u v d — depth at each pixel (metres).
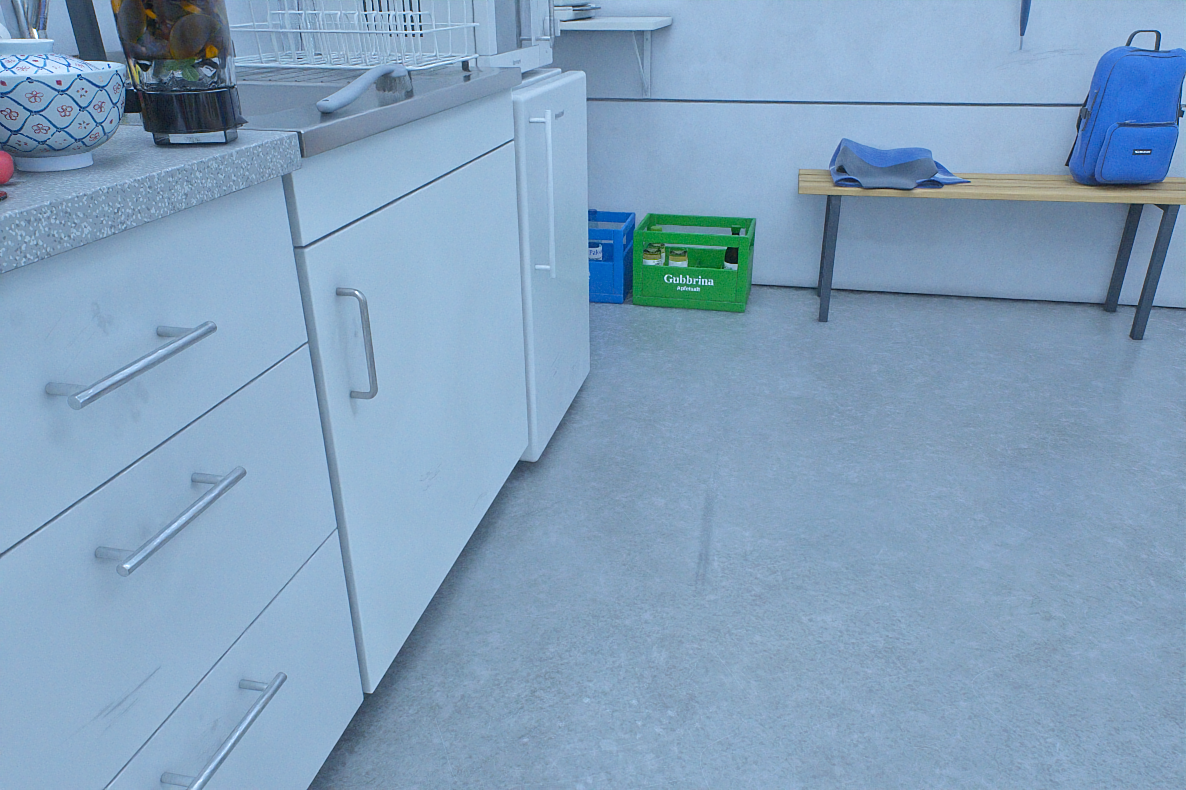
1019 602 1.654
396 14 1.347
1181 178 2.875
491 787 1.281
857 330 2.940
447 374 1.483
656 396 2.482
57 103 0.703
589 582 1.713
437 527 1.499
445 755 1.334
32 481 0.685
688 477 2.074
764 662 1.510
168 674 0.861
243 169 0.863
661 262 3.215
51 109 0.703
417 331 1.348
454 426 1.536
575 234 2.223
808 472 2.092
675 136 3.215
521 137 1.747
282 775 1.088
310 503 1.093
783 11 2.972
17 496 0.673
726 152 3.200
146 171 0.749
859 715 1.401
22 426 0.672
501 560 1.781
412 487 1.380
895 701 1.428
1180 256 3.028
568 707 1.419
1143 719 1.396
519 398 1.904
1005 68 2.905
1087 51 2.838
